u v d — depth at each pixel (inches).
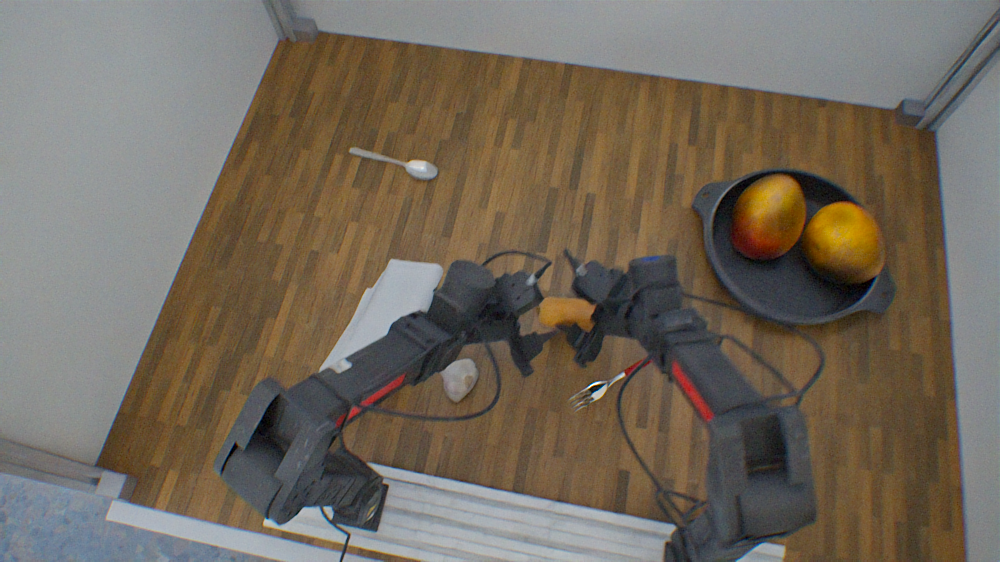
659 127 51.78
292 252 48.23
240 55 51.15
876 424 42.02
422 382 44.02
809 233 44.10
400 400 43.57
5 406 34.41
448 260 47.61
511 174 50.40
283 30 55.92
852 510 39.97
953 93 47.25
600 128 51.90
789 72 50.77
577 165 50.56
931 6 43.12
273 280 47.36
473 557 38.33
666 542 37.88
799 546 39.25
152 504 41.28
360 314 43.46
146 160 42.39
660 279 33.73
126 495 40.95
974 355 41.49
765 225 43.23
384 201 49.75
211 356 45.16
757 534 24.15
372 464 40.40
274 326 45.93
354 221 49.13
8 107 31.56
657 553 37.88
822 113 51.93
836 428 42.00
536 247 47.83
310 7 54.63
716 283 46.30
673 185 49.61
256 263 47.95
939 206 48.29
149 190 43.21
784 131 51.33
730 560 30.30
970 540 38.66
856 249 42.10
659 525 38.49
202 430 43.11
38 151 33.81
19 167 32.81
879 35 46.03
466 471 41.61
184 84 44.90
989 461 38.26
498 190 49.86
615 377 43.47
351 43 56.20
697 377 27.42
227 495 41.39
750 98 52.70
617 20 49.63
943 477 40.57
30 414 36.22
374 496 35.16
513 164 50.76
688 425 42.37
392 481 40.20
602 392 43.19
